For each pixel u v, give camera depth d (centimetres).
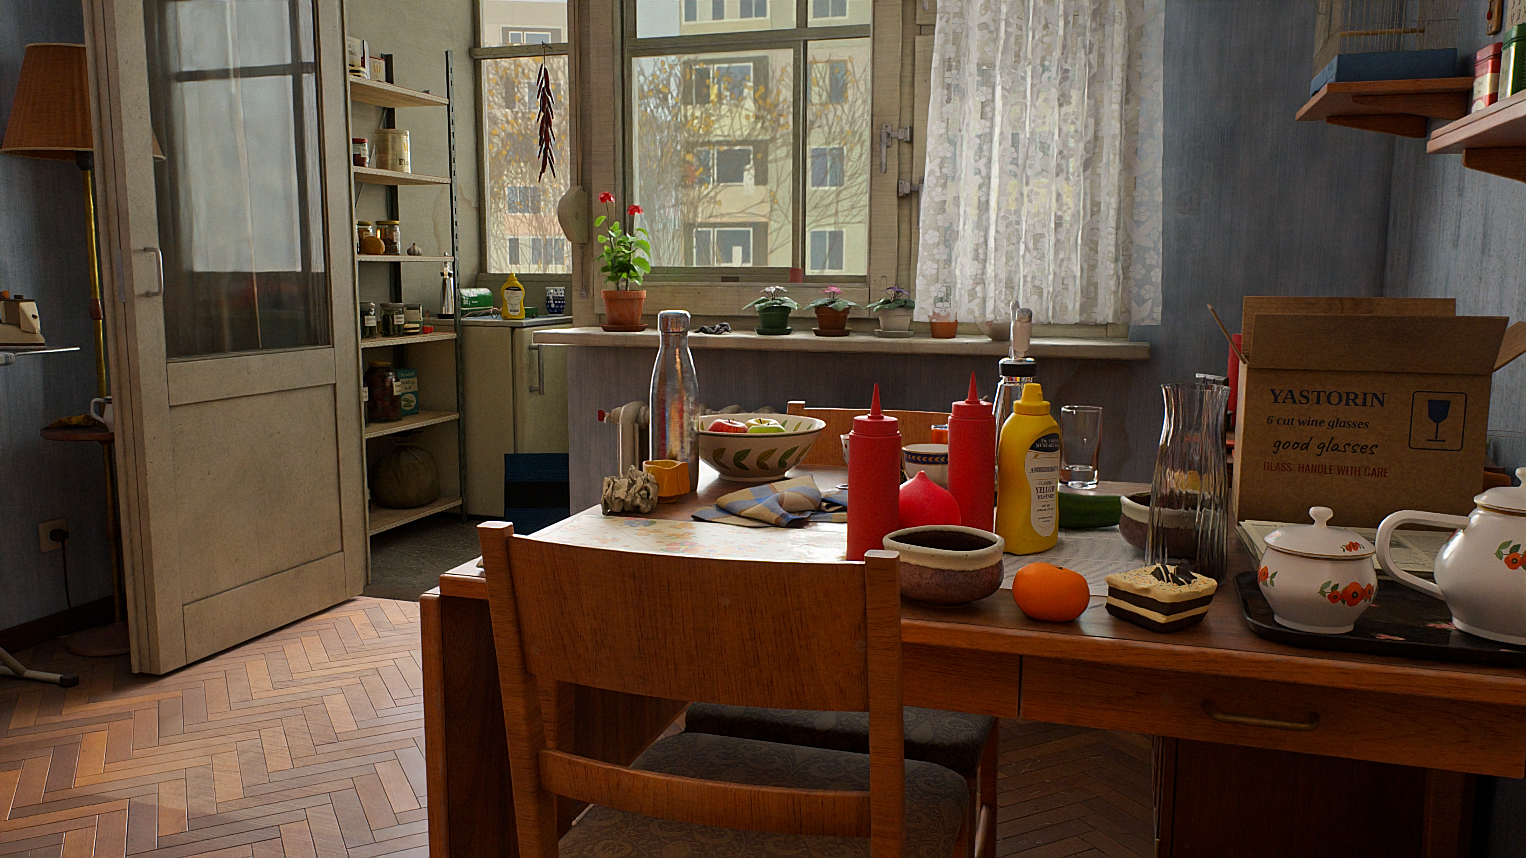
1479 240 192.0
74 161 327.5
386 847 214.7
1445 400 136.9
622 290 324.2
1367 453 140.5
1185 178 274.2
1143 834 220.7
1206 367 278.2
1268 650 98.7
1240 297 273.9
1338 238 265.9
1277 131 266.9
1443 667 94.7
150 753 255.6
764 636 96.2
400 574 404.1
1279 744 103.6
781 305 309.4
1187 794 184.8
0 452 316.1
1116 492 167.8
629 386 325.5
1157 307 260.0
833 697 97.5
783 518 143.5
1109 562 127.7
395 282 480.5
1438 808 159.9
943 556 106.8
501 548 102.3
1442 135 152.9
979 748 149.7
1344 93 204.9
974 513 128.9
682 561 95.4
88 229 314.1
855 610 94.6
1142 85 252.6
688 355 165.0
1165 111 273.6
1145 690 106.6
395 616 355.9
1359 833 177.6
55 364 331.0
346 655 320.2
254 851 213.2
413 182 456.7
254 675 304.4
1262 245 271.0
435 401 484.7
